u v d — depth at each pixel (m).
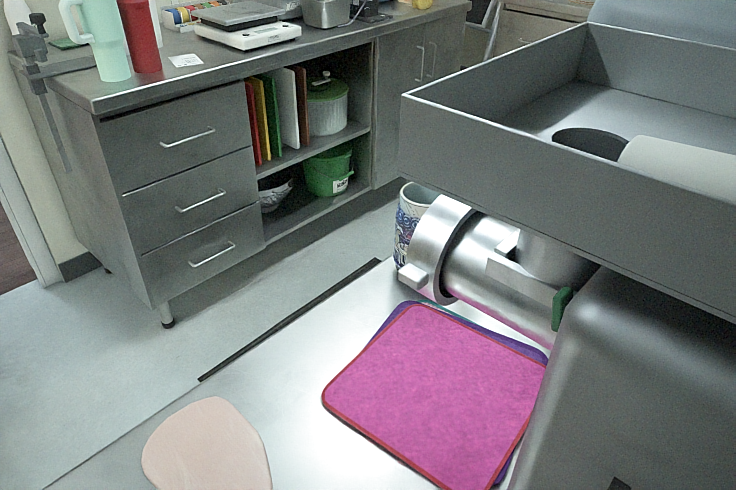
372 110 2.177
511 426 0.547
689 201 0.207
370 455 0.525
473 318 0.687
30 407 1.596
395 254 0.737
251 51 1.643
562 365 0.292
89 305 1.967
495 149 0.259
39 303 1.972
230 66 1.543
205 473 0.497
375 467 0.515
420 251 0.438
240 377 0.603
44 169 1.842
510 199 0.266
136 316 1.923
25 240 1.916
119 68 1.391
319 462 0.518
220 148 1.667
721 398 0.236
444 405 0.567
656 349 0.253
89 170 1.541
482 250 0.422
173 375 1.705
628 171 0.219
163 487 0.486
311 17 1.867
